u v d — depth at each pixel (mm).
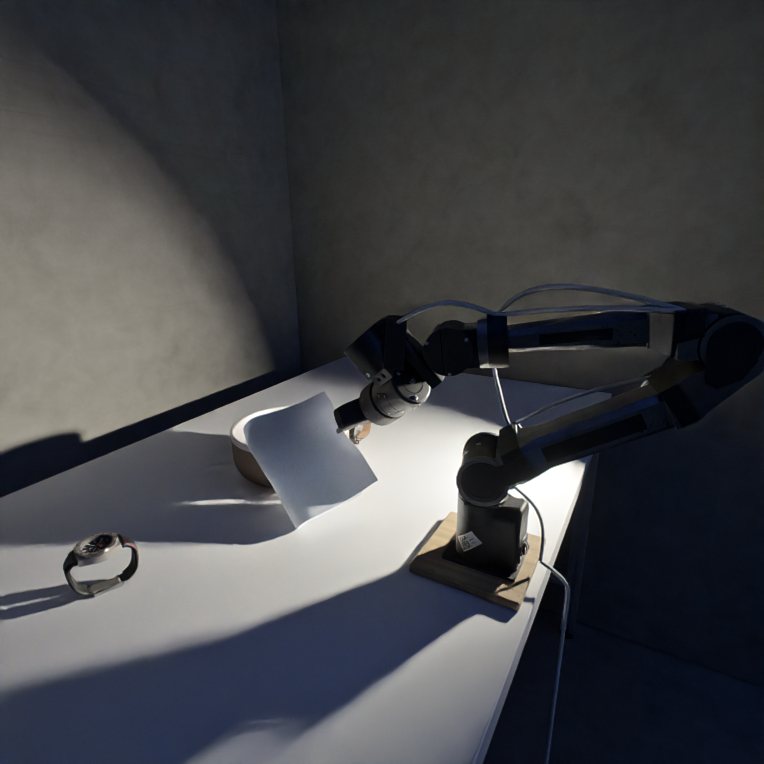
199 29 1254
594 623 1509
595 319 504
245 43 1386
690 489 1262
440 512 751
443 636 525
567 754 1157
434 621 545
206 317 1406
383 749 413
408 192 1418
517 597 562
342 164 1499
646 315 488
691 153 1069
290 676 481
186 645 519
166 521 740
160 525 731
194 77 1262
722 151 1042
